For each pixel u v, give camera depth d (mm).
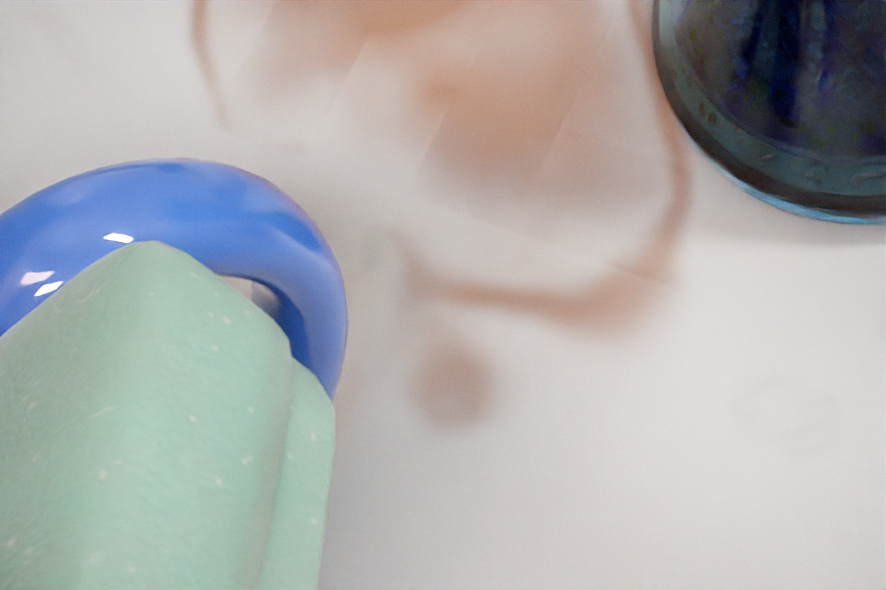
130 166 216
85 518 77
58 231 209
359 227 300
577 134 295
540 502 276
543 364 284
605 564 271
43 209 210
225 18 320
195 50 319
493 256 292
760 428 272
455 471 281
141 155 315
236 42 318
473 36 306
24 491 80
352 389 290
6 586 77
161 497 78
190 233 213
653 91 294
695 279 283
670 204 288
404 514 281
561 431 279
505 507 277
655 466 274
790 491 268
